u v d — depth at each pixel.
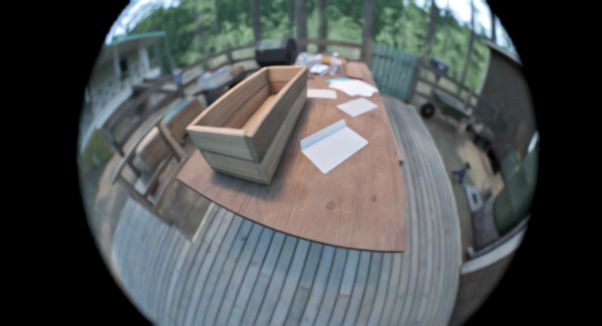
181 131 1.592
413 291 0.517
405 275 0.633
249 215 0.311
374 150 0.463
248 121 0.529
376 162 0.426
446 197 1.037
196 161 0.426
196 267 0.645
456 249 0.613
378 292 0.588
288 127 0.452
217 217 0.989
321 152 0.456
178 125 1.514
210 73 1.996
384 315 0.428
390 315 0.412
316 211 0.324
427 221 0.910
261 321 0.444
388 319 0.389
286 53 1.927
